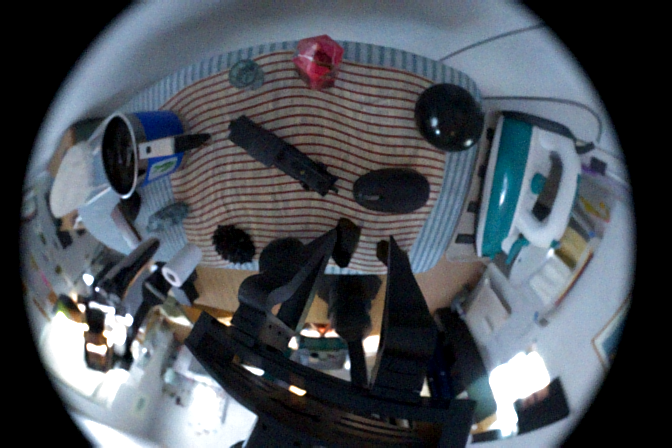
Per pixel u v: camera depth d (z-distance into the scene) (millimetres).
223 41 201
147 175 130
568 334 399
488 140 195
